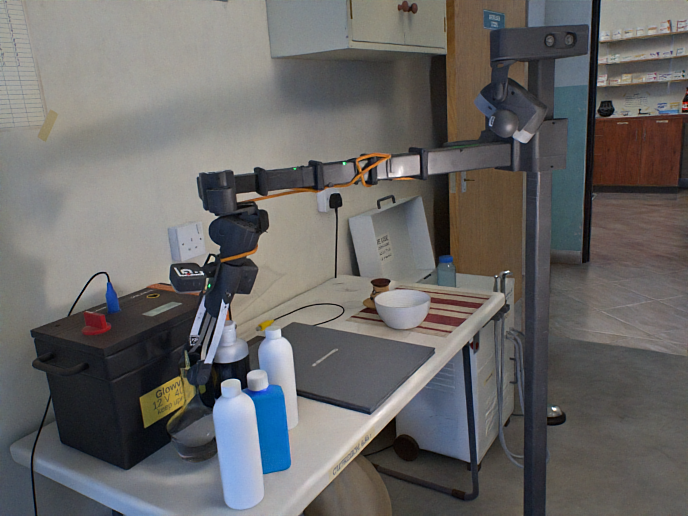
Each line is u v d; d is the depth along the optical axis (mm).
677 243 4786
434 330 1523
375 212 2087
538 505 1350
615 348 2990
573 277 4137
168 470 1013
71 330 1042
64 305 1238
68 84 1207
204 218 1554
